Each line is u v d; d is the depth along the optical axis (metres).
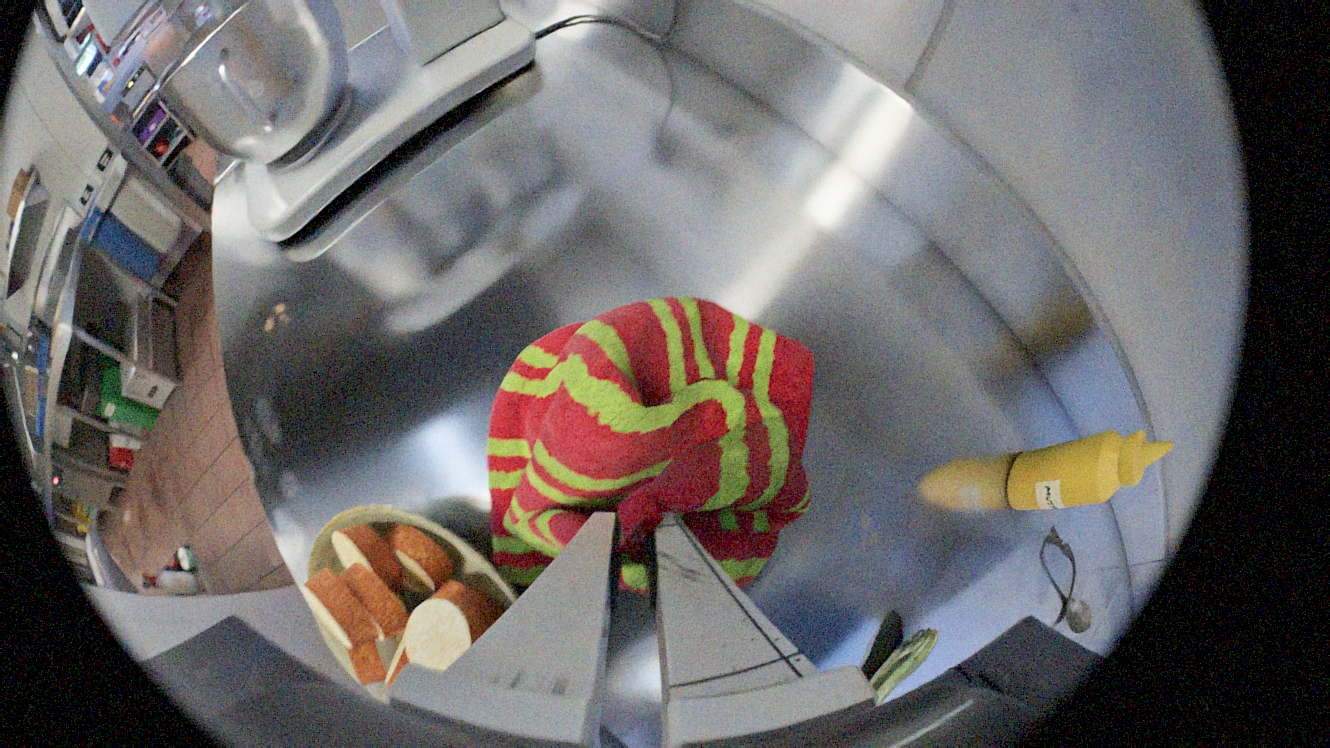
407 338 0.295
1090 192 0.142
